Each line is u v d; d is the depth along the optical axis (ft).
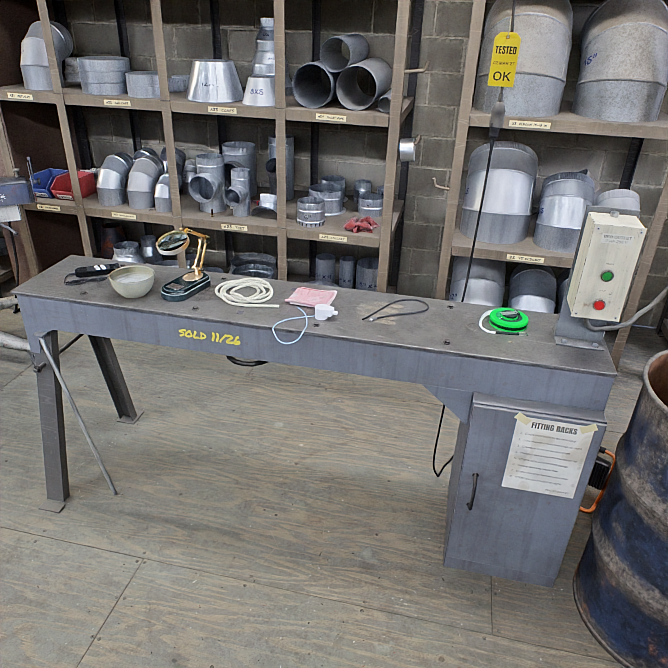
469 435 5.853
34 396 9.571
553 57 8.478
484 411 5.679
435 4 10.436
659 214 8.825
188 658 5.824
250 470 8.201
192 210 11.026
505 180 9.611
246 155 11.454
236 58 11.633
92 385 9.893
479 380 5.775
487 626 6.224
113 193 11.024
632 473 5.400
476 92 9.132
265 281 6.825
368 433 8.994
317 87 10.672
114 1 11.331
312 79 10.470
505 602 6.484
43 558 6.811
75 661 5.764
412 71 8.694
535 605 6.463
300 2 10.900
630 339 11.870
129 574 6.656
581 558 6.659
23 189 9.954
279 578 6.669
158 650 5.887
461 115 8.780
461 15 10.425
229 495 7.772
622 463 5.579
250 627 6.134
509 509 6.193
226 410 9.395
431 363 5.804
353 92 10.339
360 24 10.854
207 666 5.759
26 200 10.051
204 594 6.460
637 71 8.264
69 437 8.703
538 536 6.282
